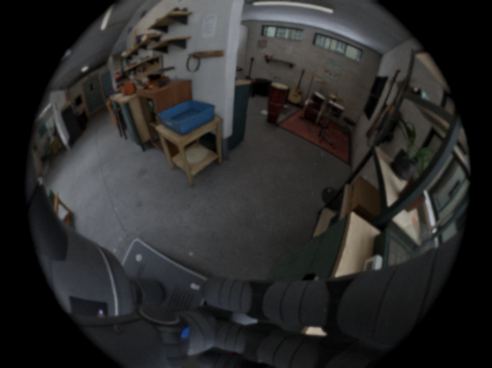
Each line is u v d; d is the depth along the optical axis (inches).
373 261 8.80
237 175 61.39
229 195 54.57
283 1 29.51
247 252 41.66
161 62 42.68
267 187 58.95
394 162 18.45
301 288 2.08
